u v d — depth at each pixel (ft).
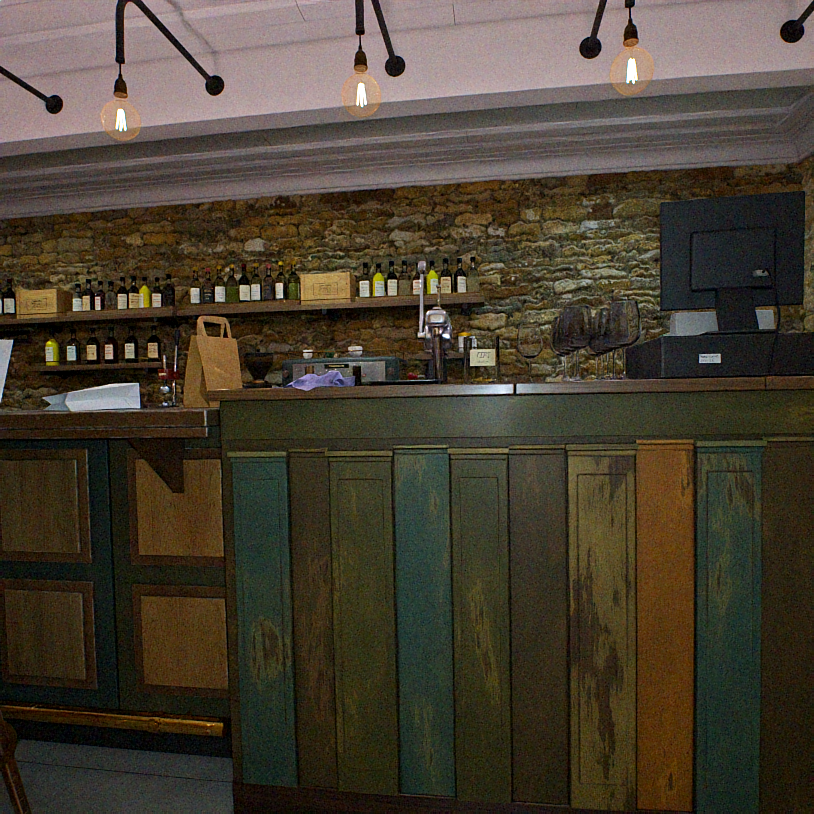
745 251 4.908
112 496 6.234
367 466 4.980
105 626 6.287
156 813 5.297
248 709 5.176
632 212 12.354
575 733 4.789
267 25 7.960
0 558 6.419
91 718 5.609
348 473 5.005
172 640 6.114
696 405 4.636
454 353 12.148
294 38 8.339
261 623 5.137
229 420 5.194
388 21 8.004
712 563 4.592
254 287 13.004
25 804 4.929
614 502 4.688
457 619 4.904
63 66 8.833
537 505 4.829
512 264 12.801
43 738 6.443
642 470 4.704
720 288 4.973
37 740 6.455
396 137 11.631
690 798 4.711
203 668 6.072
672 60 7.726
